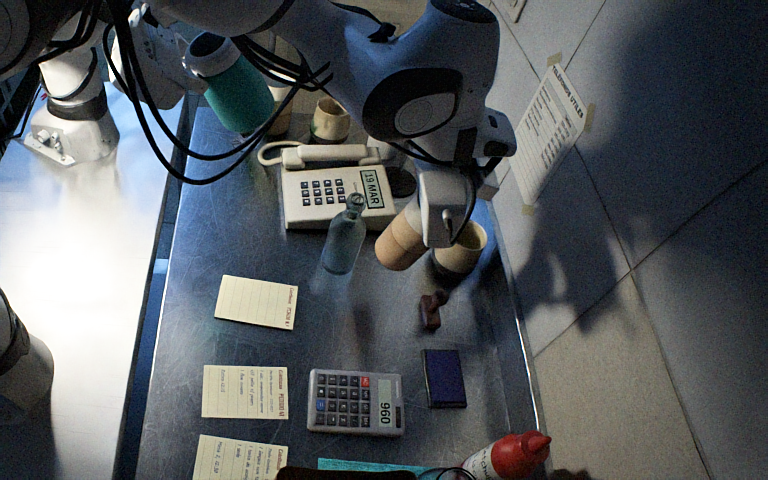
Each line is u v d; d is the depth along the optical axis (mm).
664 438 420
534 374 681
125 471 1320
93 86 915
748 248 352
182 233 921
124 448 1354
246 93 602
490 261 836
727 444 356
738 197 362
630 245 492
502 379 761
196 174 1002
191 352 795
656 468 425
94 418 742
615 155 518
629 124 492
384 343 801
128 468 1324
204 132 1070
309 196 922
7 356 648
